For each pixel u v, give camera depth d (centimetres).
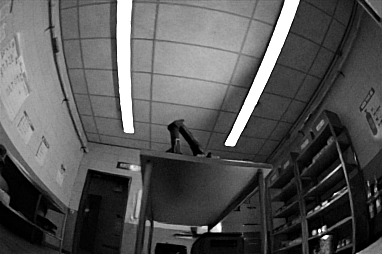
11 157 134.8
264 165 124.9
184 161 120.0
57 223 306.9
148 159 120.6
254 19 237.4
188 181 140.2
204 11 236.2
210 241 106.6
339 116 251.8
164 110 387.1
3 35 105.2
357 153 202.0
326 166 262.7
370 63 166.8
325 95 291.4
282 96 341.1
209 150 480.4
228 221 413.9
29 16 144.2
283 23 228.4
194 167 124.8
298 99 342.5
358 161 197.4
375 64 155.3
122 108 376.8
